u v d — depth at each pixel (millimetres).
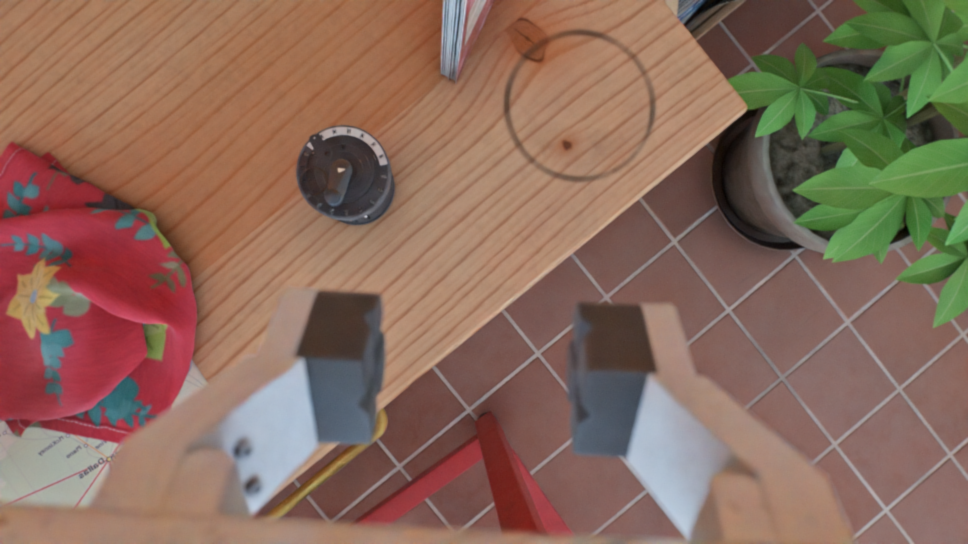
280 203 464
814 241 1004
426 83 467
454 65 449
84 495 459
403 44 466
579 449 104
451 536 65
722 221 1265
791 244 1252
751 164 1037
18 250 451
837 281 1273
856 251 765
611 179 471
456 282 468
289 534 64
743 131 1202
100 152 459
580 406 103
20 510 66
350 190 395
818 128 817
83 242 447
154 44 460
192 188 462
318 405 100
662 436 94
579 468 1257
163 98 461
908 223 740
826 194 757
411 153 467
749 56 1267
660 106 472
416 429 1246
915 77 666
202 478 77
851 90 808
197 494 75
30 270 449
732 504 76
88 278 432
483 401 1251
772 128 807
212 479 77
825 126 815
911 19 663
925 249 1278
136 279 447
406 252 467
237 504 81
